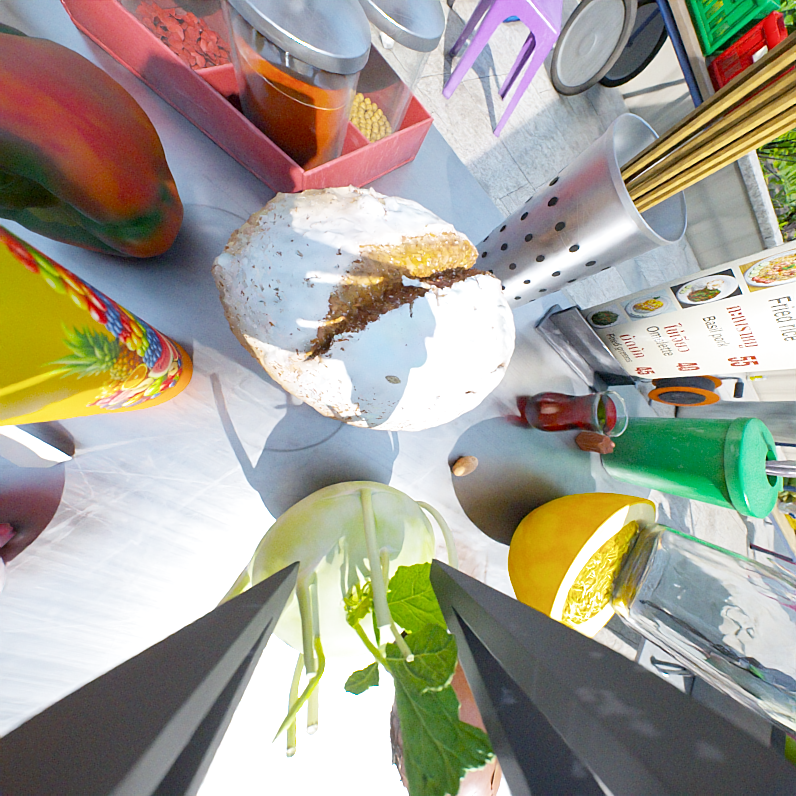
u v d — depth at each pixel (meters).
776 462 0.237
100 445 0.124
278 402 0.161
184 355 0.133
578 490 0.296
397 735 0.143
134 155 0.097
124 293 0.133
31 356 0.051
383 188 0.208
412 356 0.118
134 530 0.128
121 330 0.077
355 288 0.111
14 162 0.078
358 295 0.113
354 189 0.120
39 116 0.075
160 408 0.135
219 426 0.146
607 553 0.181
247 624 0.051
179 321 0.142
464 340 0.129
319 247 0.104
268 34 0.101
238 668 0.055
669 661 0.968
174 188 0.120
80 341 0.061
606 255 0.158
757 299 0.181
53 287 0.054
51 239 0.114
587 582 0.168
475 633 0.062
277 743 0.148
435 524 0.206
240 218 0.159
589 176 0.133
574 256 0.164
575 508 0.190
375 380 0.116
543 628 0.054
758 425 0.241
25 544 0.112
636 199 0.156
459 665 0.163
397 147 0.188
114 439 0.127
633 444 0.291
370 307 0.129
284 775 0.148
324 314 0.106
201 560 0.138
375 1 0.119
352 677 0.073
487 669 0.060
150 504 0.131
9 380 0.050
